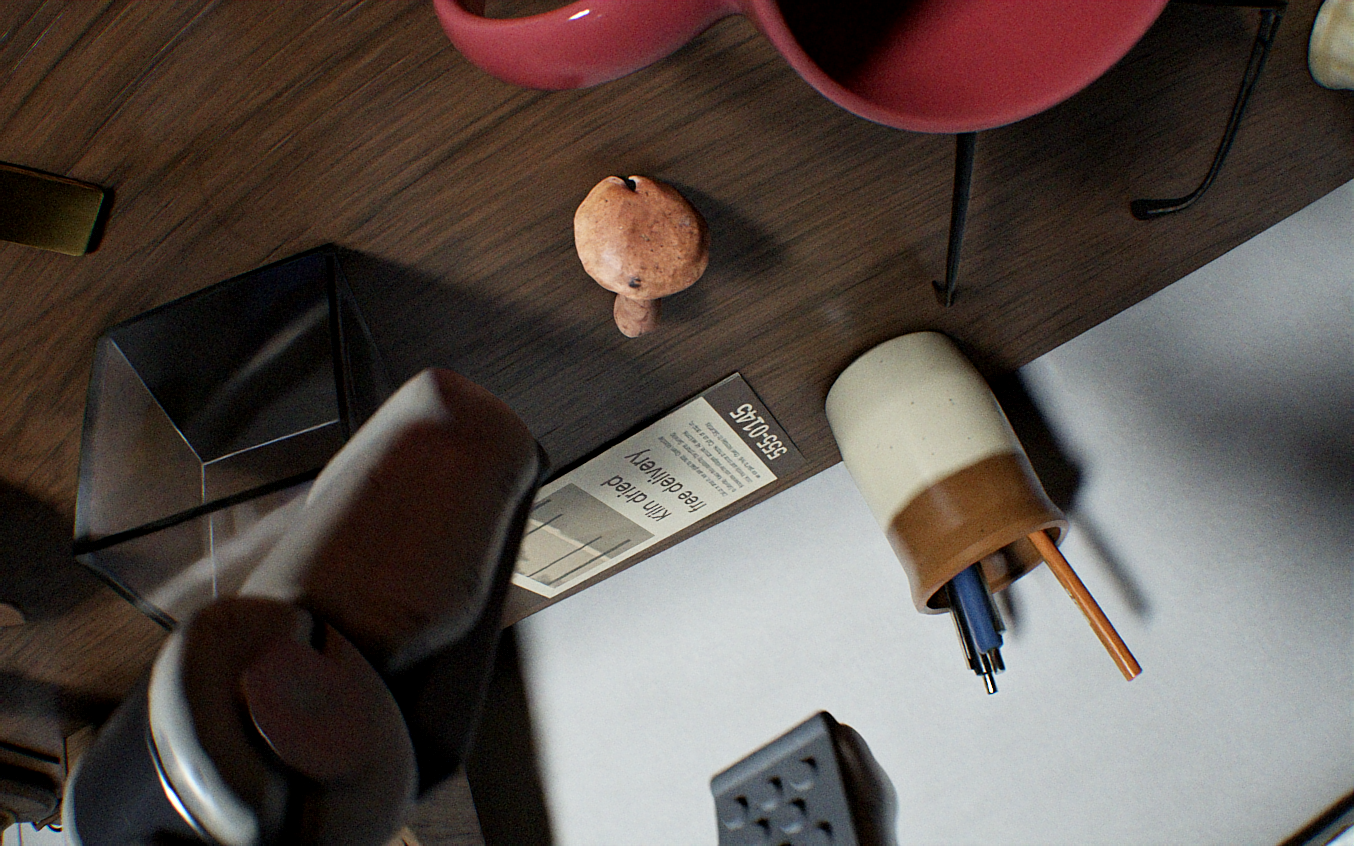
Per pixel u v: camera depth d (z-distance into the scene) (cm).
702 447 35.9
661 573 46.2
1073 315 36.8
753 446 37.3
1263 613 31.7
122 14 12.9
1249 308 37.1
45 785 45.8
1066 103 24.2
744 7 9.4
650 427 33.2
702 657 43.4
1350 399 32.6
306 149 18.0
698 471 37.6
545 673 46.7
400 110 18.2
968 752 36.0
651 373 30.6
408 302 23.7
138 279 19.0
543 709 45.8
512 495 5.5
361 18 15.6
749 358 31.7
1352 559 30.1
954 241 23.5
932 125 11.0
